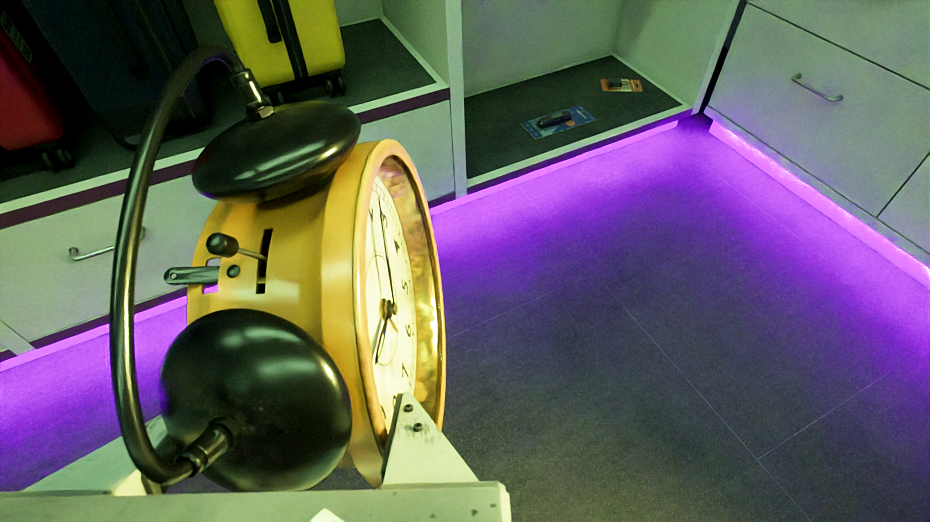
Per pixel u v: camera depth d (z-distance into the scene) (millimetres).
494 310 1327
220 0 918
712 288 1369
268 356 111
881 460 1067
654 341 1261
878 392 1167
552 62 1864
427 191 1390
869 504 1010
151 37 899
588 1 1756
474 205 1591
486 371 1211
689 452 1081
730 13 1480
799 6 1335
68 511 83
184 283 137
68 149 1040
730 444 1091
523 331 1284
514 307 1333
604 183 1655
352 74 1227
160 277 1173
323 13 1008
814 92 1343
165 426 132
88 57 875
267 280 136
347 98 1158
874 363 1216
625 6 1821
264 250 165
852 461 1066
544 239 1493
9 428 1128
